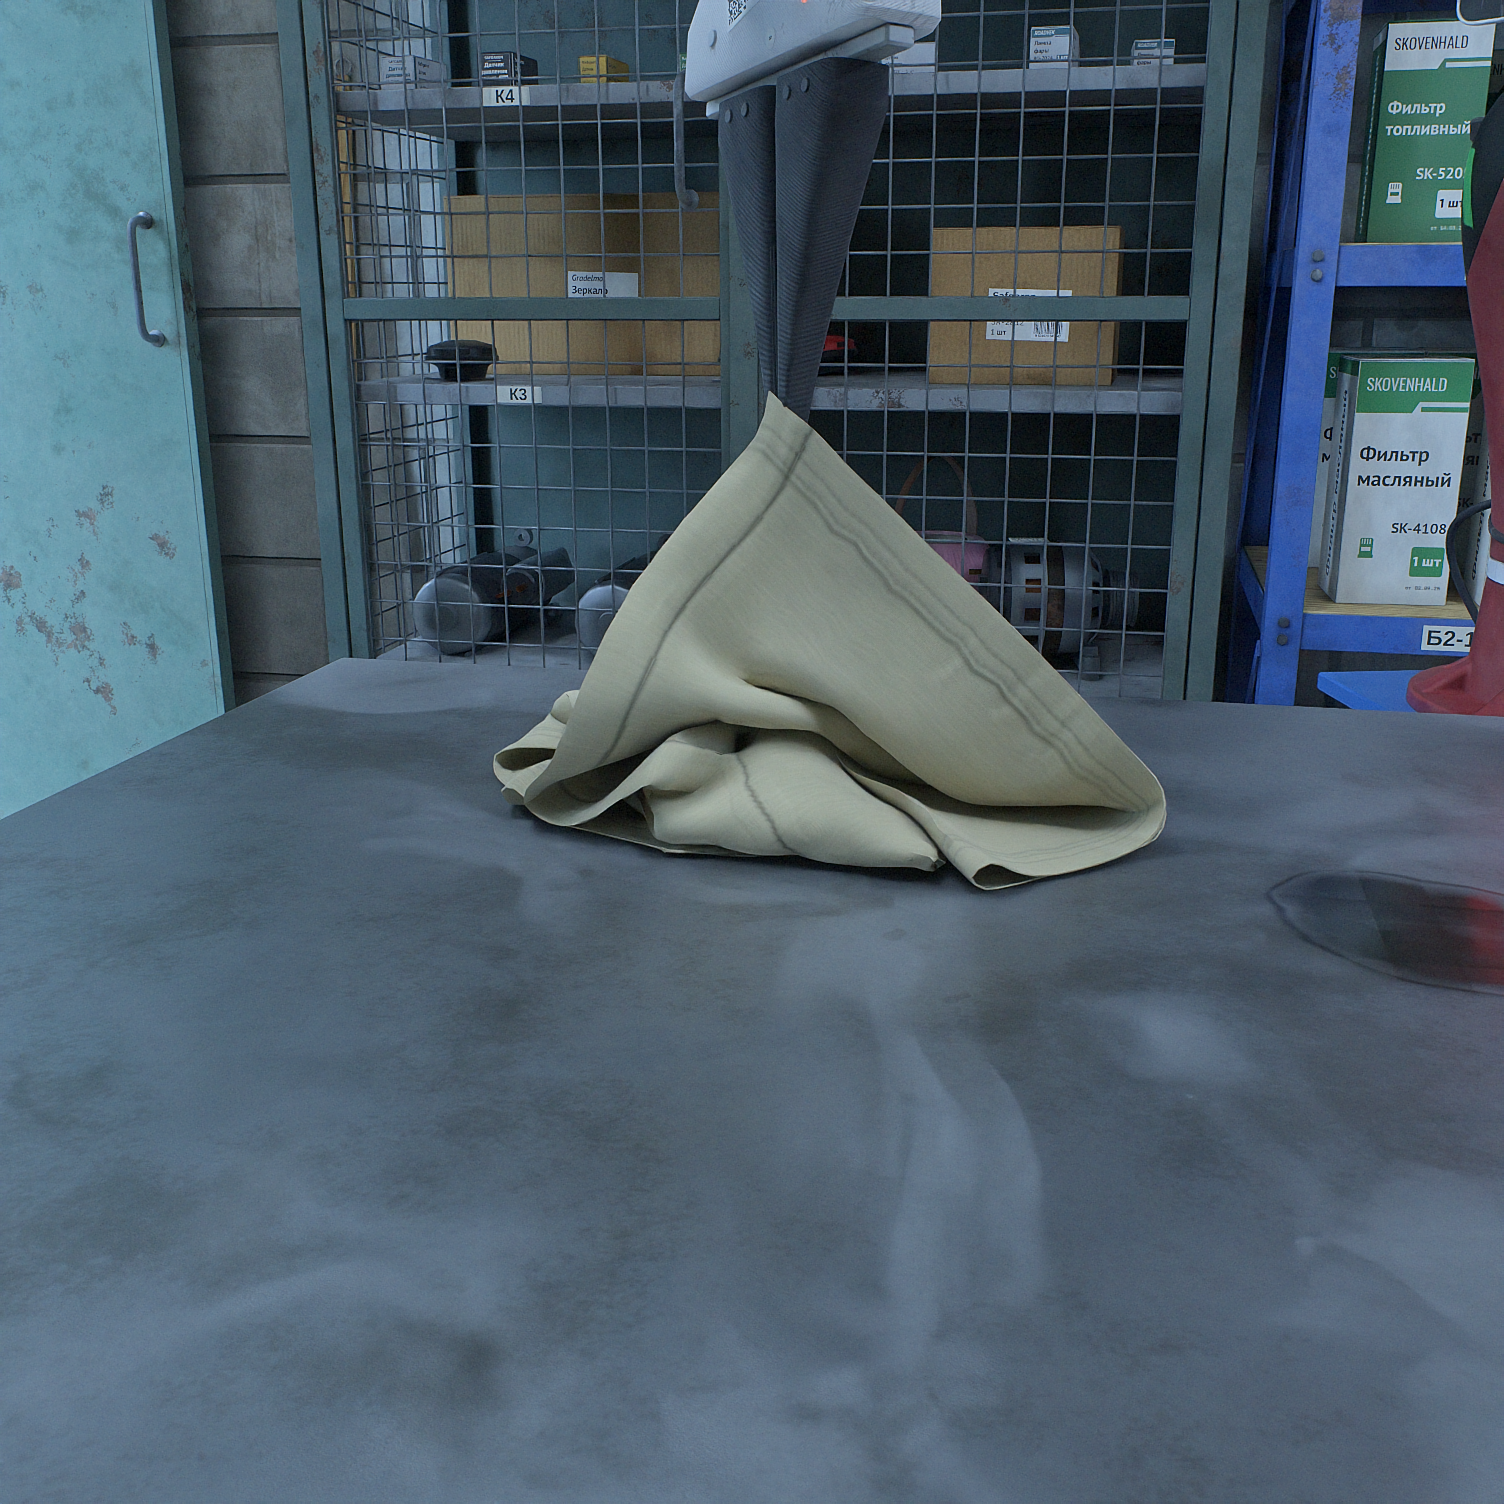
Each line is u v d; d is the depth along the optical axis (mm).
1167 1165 328
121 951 435
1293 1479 241
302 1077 365
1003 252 1786
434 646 2170
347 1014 397
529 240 2169
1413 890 475
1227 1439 250
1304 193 1671
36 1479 242
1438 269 1666
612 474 2440
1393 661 2271
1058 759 514
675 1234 304
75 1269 294
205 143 2449
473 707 689
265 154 2432
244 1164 329
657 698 507
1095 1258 296
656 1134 340
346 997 407
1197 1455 246
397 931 448
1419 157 1696
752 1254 298
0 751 2483
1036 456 1840
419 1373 266
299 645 2656
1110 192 2170
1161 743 631
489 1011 399
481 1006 401
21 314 2275
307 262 1958
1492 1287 287
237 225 2474
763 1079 364
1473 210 853
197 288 2518
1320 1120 345
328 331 1979
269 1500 238
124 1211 312
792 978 417
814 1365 267
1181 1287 288
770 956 431
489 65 1918
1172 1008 399
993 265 1921
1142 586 2309
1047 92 1767
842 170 493
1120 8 1691
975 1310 281
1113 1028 388
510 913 461
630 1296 286
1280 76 2053
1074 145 2164
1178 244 2170
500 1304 283
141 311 2202
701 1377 264
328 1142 338
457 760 611
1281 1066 369
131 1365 268
